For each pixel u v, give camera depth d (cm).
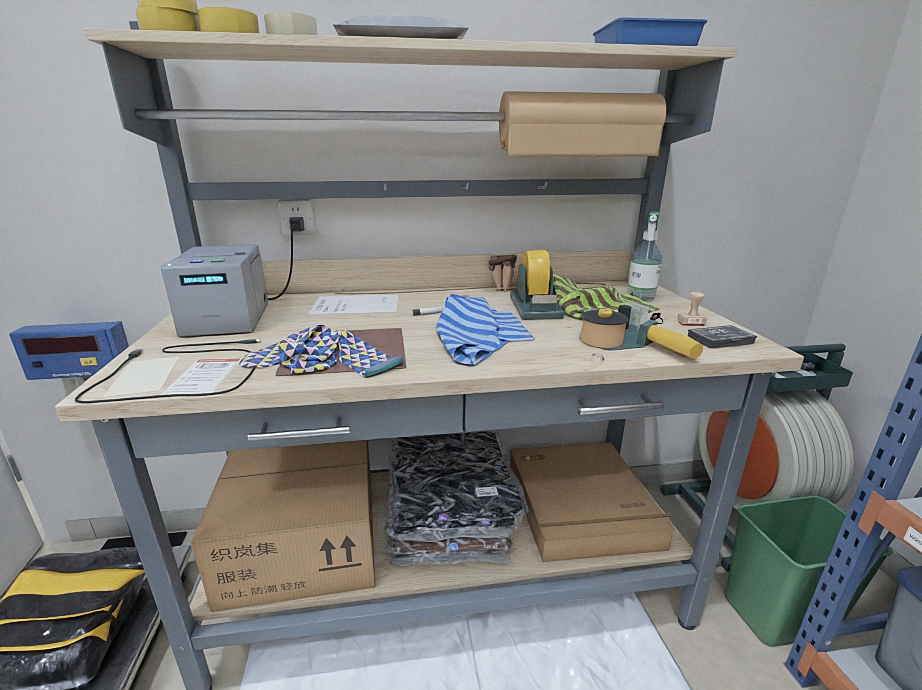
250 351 92.1
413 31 92.0
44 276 122.6
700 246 146.0
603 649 120.2
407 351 93.0
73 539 153.2
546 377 84.1
